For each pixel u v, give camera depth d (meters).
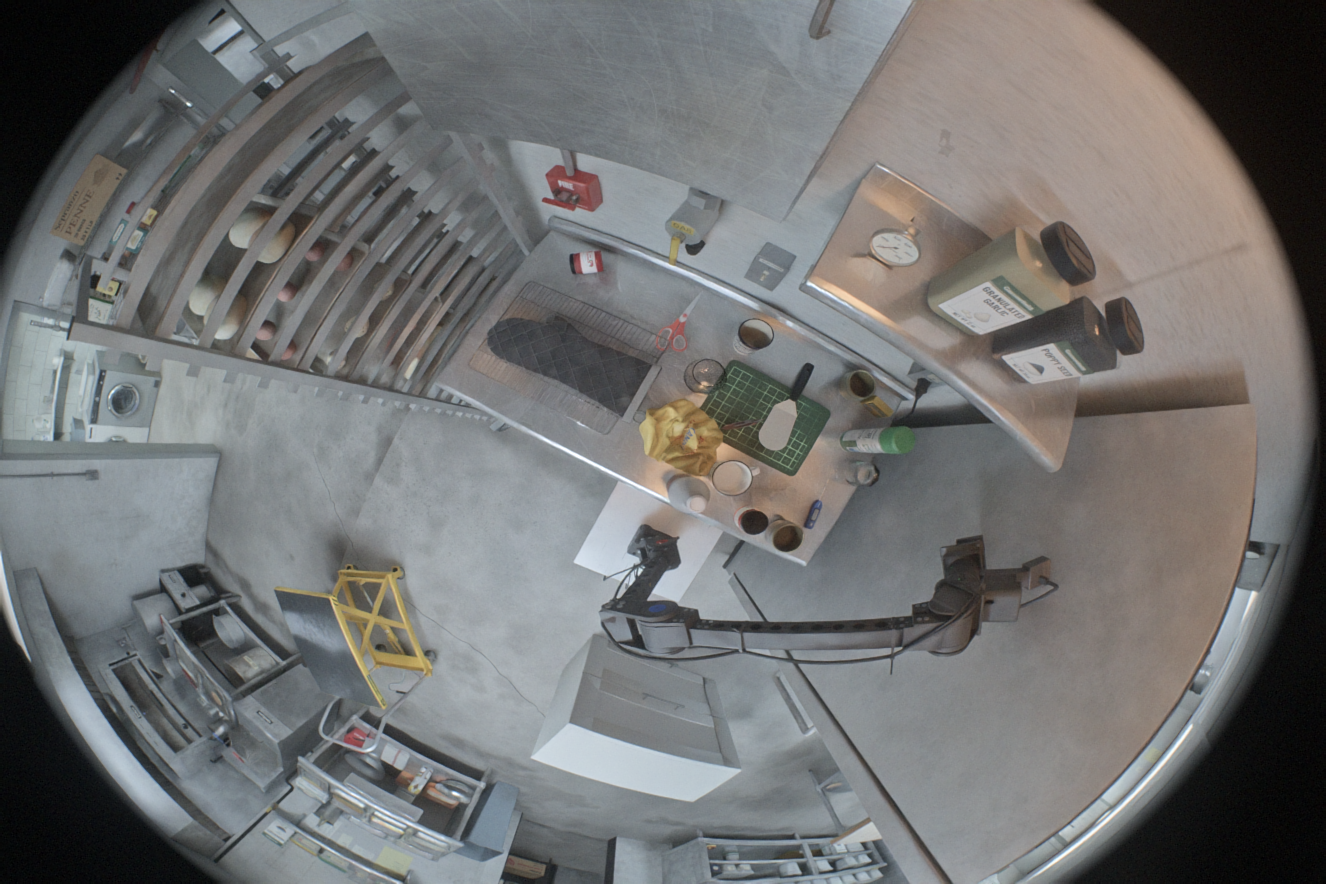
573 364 0.868
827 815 1.686
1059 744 0.115
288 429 1.796
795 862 1.207
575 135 0.309
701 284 0.896
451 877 0.672
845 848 1.345
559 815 1.699
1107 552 0.233
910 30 0.103
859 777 0.331
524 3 0.111
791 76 0.147
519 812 1.686
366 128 0.300
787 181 0.270
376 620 1.414
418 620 1.763
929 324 0.349
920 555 0.621
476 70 0.211
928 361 0.357
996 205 0.262
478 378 0.910
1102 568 0.229
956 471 0.653
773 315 0.881
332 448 1.793
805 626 0.411
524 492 1.787
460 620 1.764
